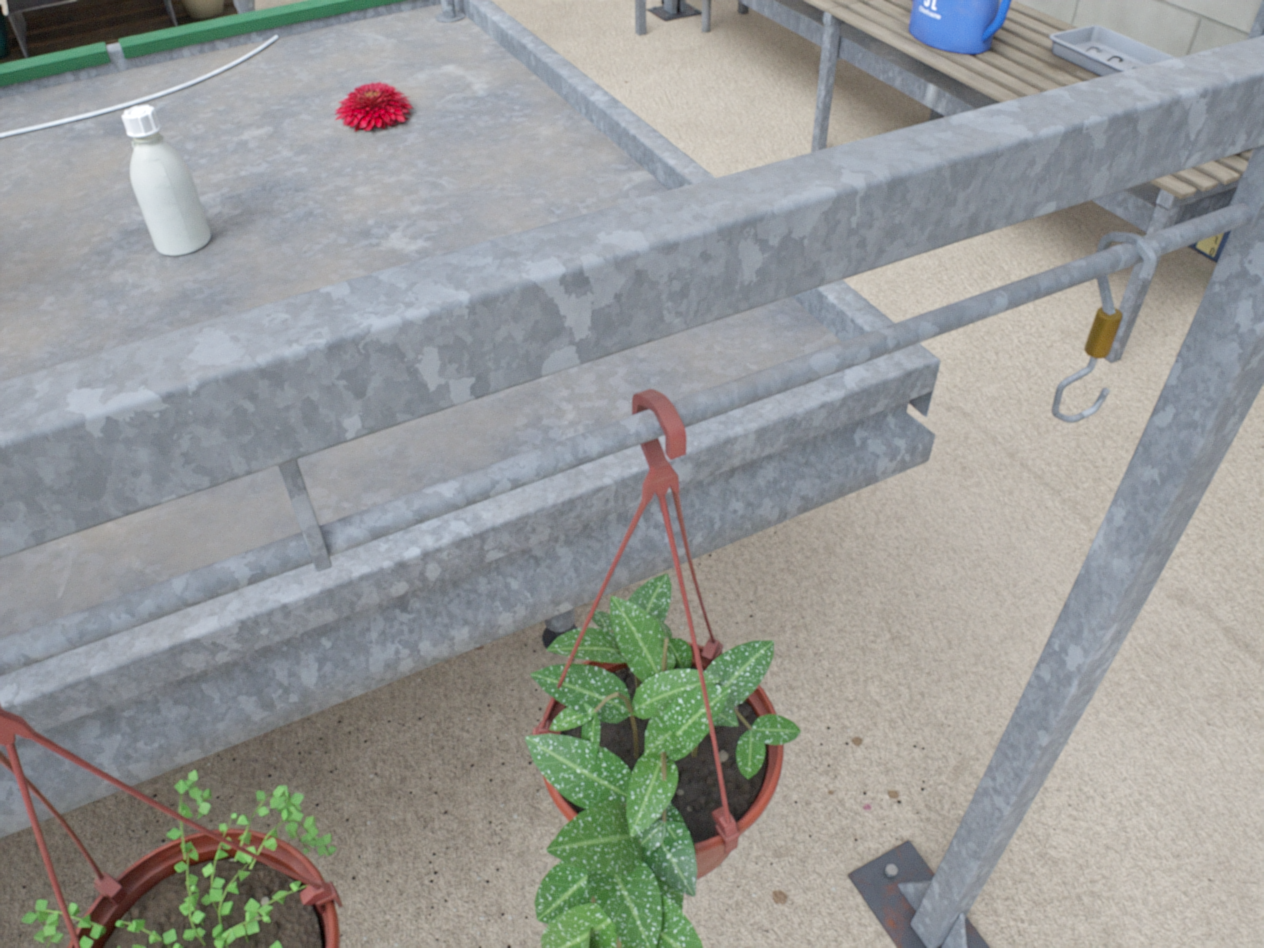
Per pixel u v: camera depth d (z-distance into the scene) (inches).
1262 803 51.56
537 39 54.88
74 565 29.07
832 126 111.77
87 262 41.64
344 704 58.17
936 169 13.77
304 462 32.05
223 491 31.19
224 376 10.75
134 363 10.86
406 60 56.67
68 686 24.51
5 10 153.42
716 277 13.15
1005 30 91.58
